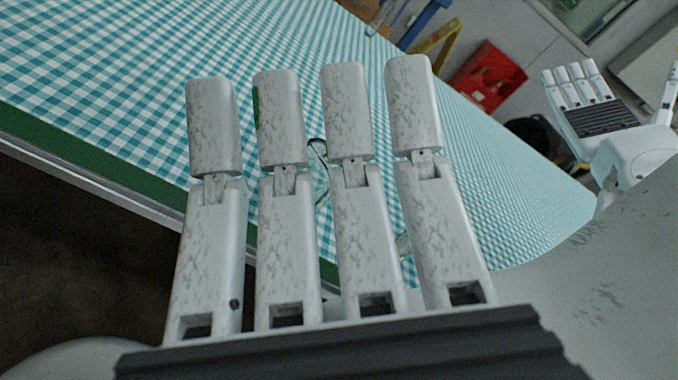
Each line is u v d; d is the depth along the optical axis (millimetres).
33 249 887
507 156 946
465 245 95
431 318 69
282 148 112
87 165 313
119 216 1056
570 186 1128
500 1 3119
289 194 111
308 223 102
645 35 3188
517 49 3346
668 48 3087
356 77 115
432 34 3107
